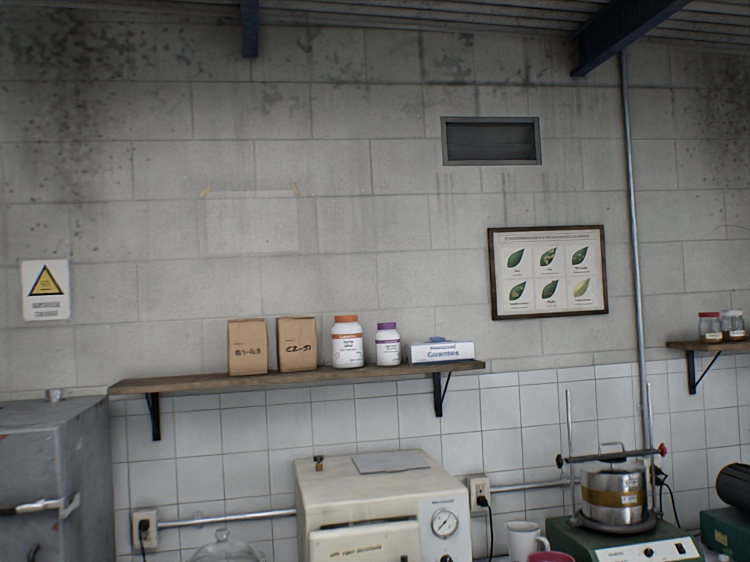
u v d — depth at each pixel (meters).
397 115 2.332
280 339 2.076
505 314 2.367
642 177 2.500
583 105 2.465
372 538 1.655
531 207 2.412
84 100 2.140
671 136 2.529
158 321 2.159
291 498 2.212
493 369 2.364
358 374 2.030
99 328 2.124
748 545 2.076
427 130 2.350
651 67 2.524
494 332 2.369
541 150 2.428
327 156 2.281
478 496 2.283
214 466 2.169
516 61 2.422
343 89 2.299
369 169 2.306
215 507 2.165
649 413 2.165
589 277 2.433
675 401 2.486
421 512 1.732
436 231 2.343
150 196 2.168
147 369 2.147
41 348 2.090
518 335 2.386
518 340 2.385
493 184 2.388
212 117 2.214
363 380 2.276
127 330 2.140
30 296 2.087
